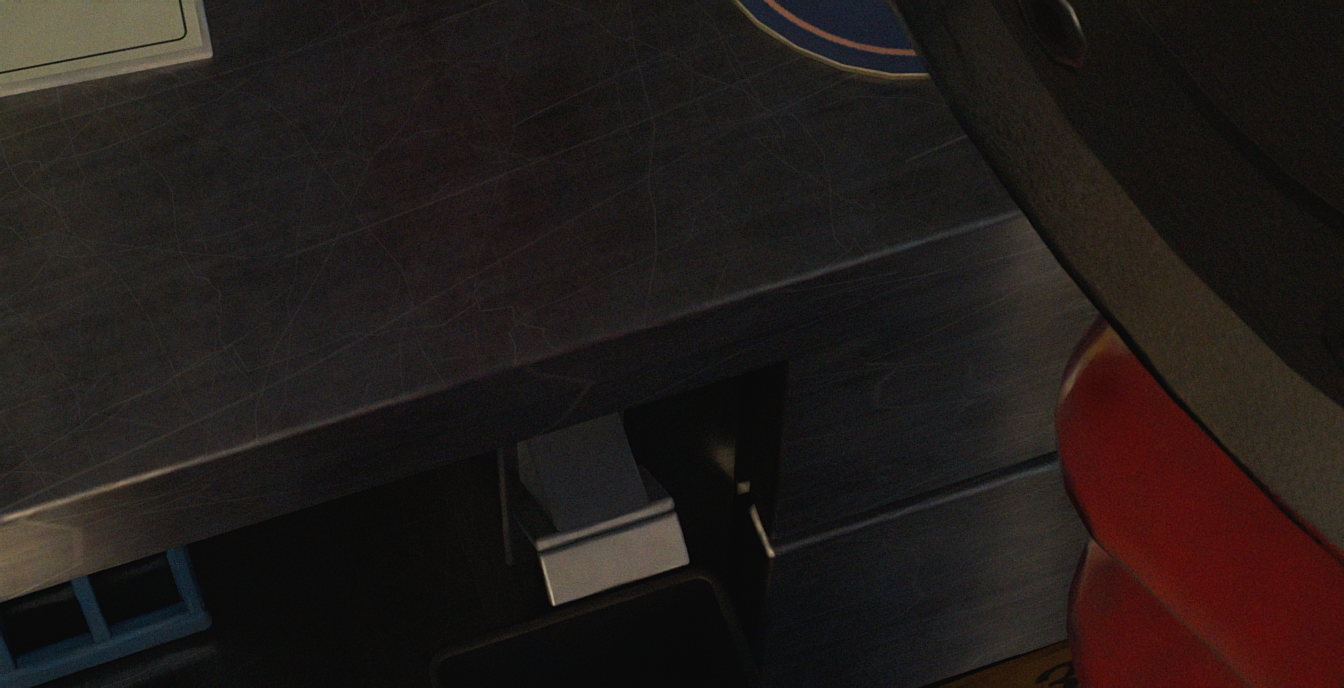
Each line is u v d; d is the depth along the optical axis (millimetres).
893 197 698
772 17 715
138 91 706
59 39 708
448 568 1099
